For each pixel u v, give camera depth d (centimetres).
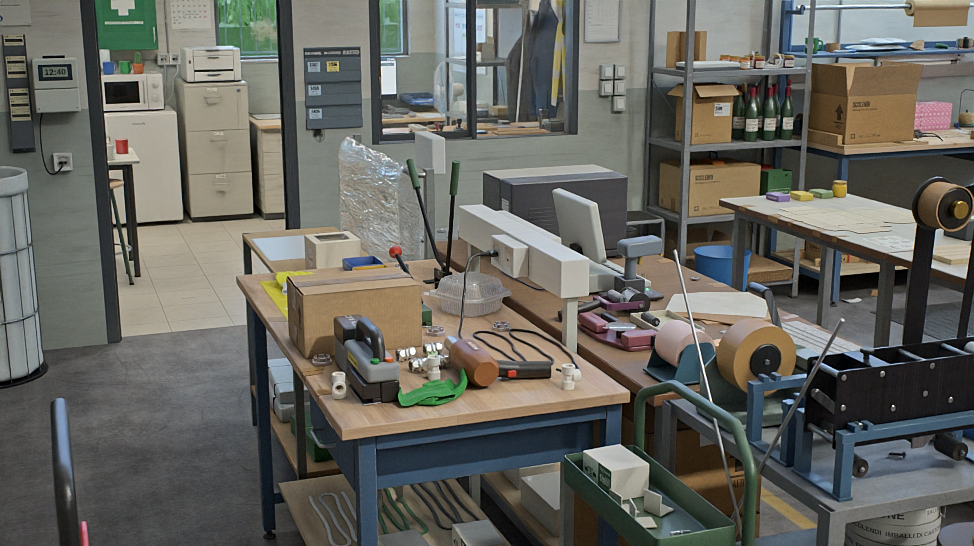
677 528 234.5
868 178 756.5
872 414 220.0
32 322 562.3
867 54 701.0
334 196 640.9
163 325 649.2
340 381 271.2
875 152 662.8
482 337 318.3
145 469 460.3
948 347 231.6
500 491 396.4
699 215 671.1
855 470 224.3
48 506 428.6
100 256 606.5
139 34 913.8
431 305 349.2
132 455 473.8
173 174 901.2
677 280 376.9
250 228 897.4
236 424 506.1
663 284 372.1
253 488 442.9
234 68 902.9
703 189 668.2
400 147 647.2
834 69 659.9
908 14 716.3
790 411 224.9
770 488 441.7
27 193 558.2
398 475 271.3
